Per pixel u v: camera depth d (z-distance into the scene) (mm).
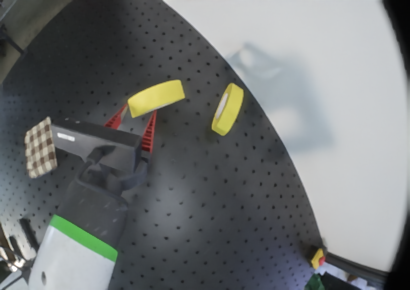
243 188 476
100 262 146
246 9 310
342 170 244
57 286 103
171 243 463
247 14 319
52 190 495
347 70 138
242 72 497
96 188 135
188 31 557
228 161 489
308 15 167
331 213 330
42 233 474
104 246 158
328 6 107
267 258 436
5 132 539
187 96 521
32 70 573
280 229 448
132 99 333
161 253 459
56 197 491
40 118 534
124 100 526
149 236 468
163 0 584
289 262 424
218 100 516
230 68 531
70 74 552
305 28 194
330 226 345
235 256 447
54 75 557
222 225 464
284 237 442
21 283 132
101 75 543
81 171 133
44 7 1744
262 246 445
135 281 447
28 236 464
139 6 586
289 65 301
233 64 513
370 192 129
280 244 440
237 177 482
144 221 475
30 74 570
